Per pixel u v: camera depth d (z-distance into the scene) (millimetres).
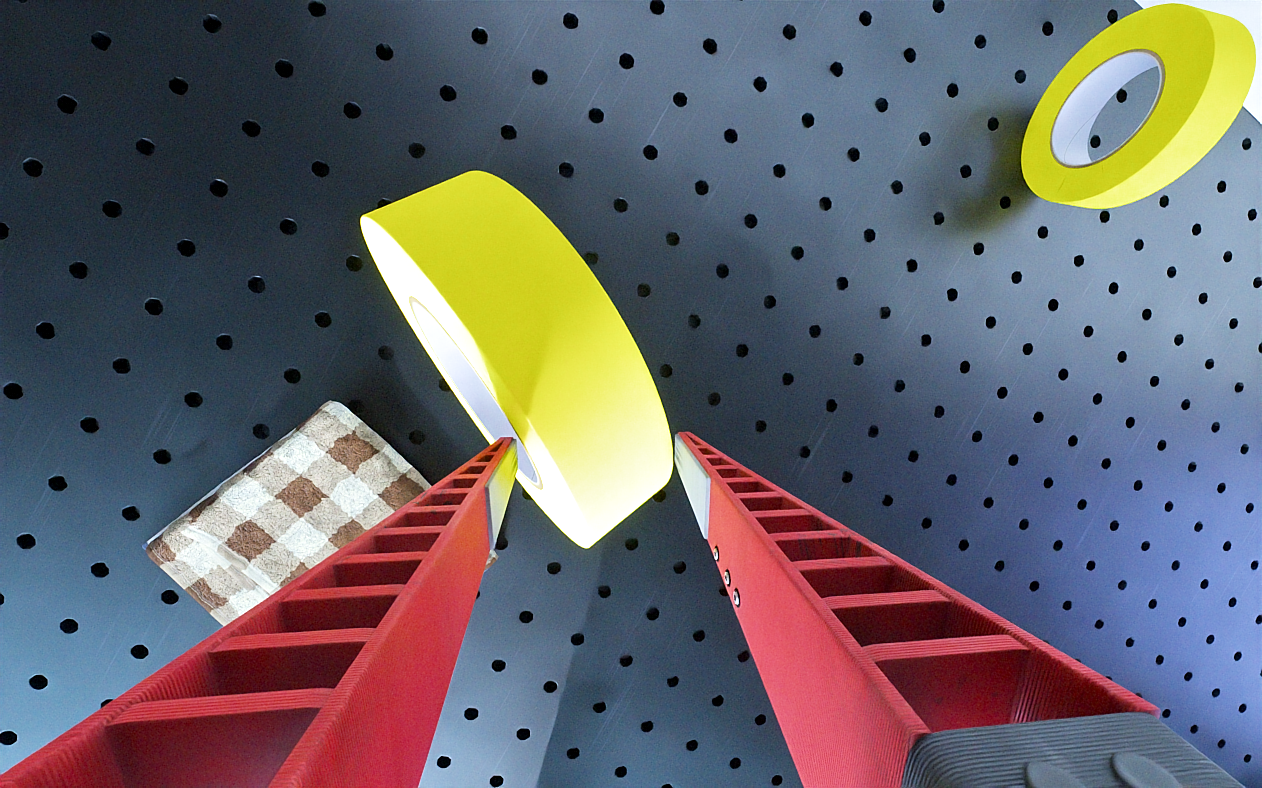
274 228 362
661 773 464
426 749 69
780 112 413
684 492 437
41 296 344
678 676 456
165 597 381
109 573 370
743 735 474
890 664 54
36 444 353
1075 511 508
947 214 448
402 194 373
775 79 409
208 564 369
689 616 451
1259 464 541
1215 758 581
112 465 362
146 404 361
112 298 351
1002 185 454
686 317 419
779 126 414
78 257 345
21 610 363
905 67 426
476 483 109
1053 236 468
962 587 496
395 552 85
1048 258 470
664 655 451
